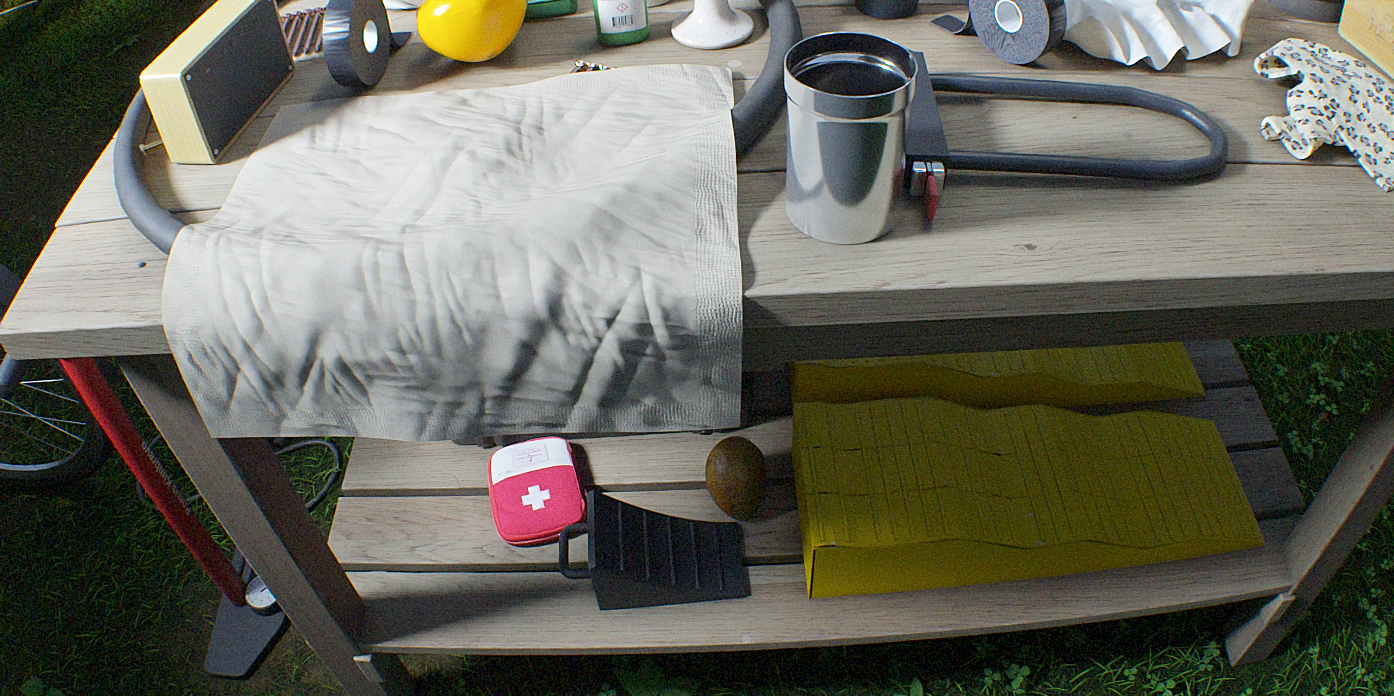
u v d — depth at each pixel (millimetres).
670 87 748
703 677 1209
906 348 691
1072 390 1199
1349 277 585
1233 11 779
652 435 1227
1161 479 1081
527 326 602
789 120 588
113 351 619
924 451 1062
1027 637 1217
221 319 599
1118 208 635
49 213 2064
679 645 1017
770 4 818
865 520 1005
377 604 1062
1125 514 1050
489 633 1034
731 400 655
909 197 652
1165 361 1240
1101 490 1065
